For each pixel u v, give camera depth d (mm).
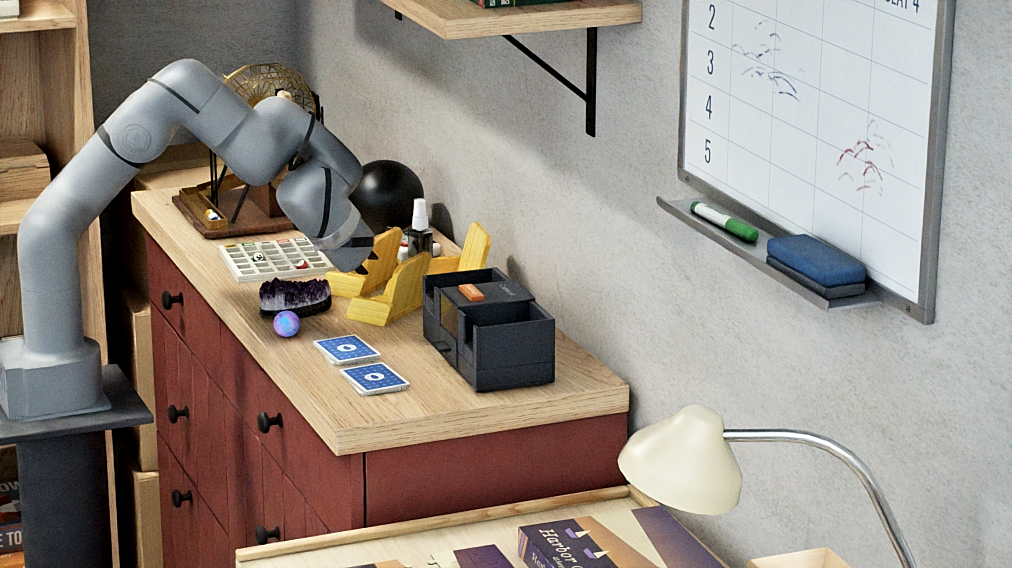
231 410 3417
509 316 3003
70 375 3147
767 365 2639
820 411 2533
